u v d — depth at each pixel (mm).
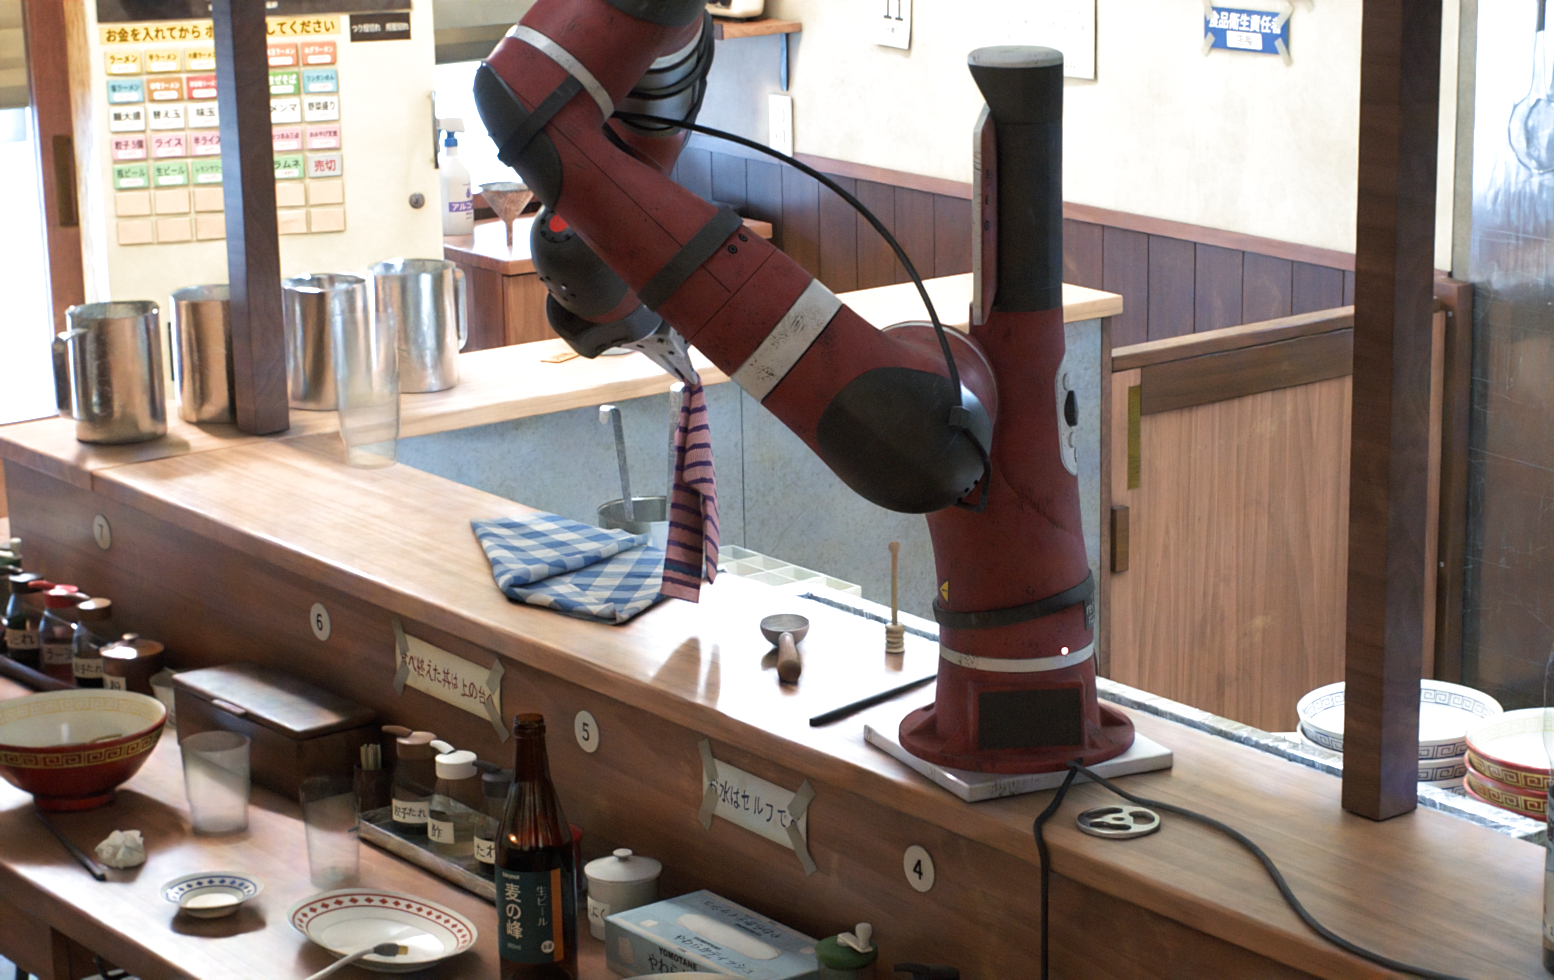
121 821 3692
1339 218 5943
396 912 3393
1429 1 2797
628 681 3385
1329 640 5731
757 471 4894
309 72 6279
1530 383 5680
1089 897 2928
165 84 6201
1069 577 3065
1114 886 2876
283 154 6305
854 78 6887
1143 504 5400
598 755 3479
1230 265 6167
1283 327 5501
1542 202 5592
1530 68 5562
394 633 3749
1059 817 2987
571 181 2797
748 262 2817
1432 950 2687
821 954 3063
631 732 3425
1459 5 5653
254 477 4174
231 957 3318
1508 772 3341
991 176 2912
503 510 4013
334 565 3796
